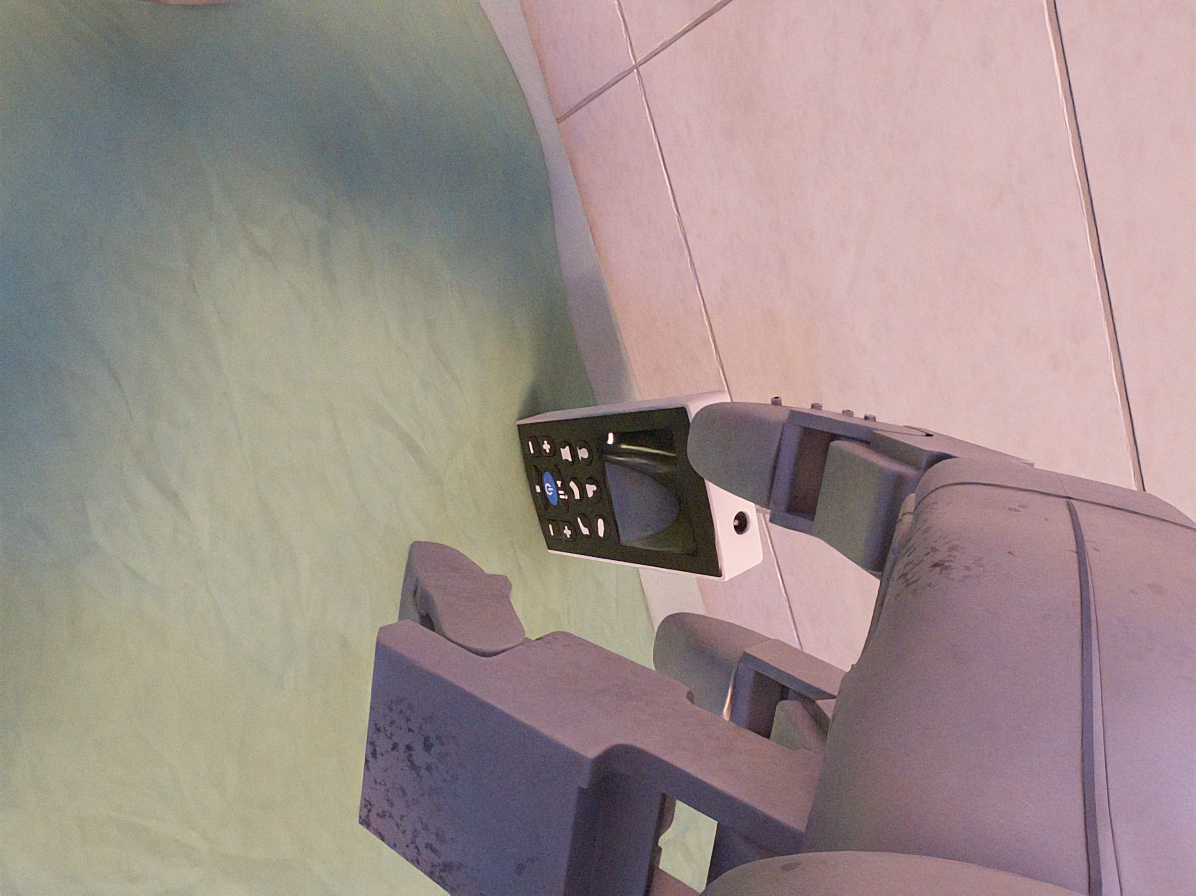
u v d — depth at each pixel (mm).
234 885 274
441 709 87
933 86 280
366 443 306
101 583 253
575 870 80
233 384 279
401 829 93
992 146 271
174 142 269
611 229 448
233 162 279
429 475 321
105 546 254
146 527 261
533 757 80
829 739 71
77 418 250
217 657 273
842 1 295
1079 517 84
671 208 404
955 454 127
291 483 289
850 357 350
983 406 308
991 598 71
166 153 268
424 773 90
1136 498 94
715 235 387
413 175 320
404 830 93
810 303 356
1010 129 265
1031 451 299
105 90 257
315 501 294
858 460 138
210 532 272
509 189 346
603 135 425
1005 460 129
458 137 333
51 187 249
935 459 128
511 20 350
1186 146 229
